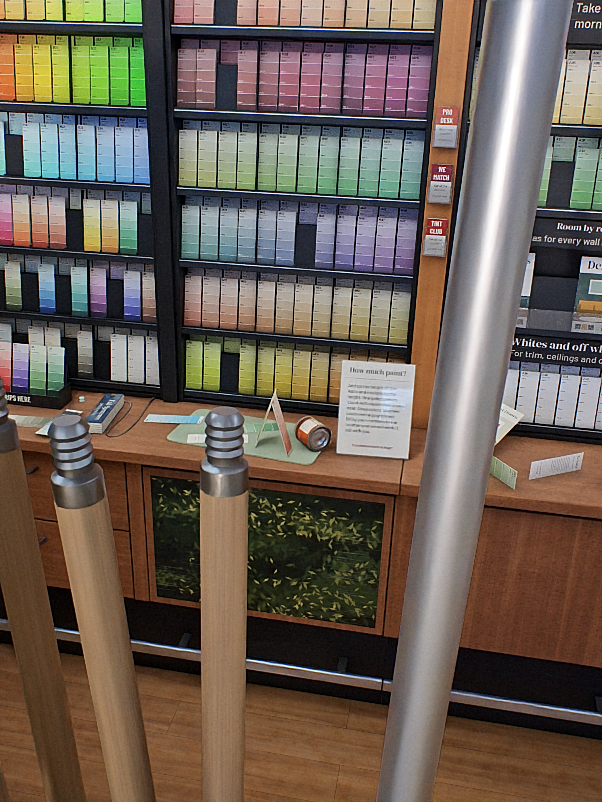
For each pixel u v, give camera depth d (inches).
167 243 84.06
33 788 78.11
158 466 80.00
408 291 84.47
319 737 85.15
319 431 79.96
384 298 84.11
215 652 15.24
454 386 10.19
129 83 80.10
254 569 84.12
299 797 78.07
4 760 81.13
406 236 81.09
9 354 90.62
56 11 78.44
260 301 86.55
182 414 88.75
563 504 73.13
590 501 73.29
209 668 15.45
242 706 15.99
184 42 78.90
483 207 9.27
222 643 15.14
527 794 79.19
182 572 86.11
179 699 89.64
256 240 83.54
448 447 10.51
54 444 13.33
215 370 90.87
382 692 89.08
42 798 77.09
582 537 75.36
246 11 75.21
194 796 77.81
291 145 79.43
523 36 8.48
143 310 89.54
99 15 77.44
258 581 84.64
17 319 94.88
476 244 9.45
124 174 83.55
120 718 15.66
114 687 15.32
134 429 84.75
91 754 82.16
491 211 9.23
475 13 70.65
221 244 84.83
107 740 15.90
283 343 89.61
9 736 84.02
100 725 15.83
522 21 8.43
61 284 90.61
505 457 81.19
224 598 14.80
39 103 81.60
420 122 75.36
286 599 84.89
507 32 8.54
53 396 88.52
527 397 85.03
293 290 85.81
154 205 82.70
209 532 14.40
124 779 16.30
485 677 85.53
